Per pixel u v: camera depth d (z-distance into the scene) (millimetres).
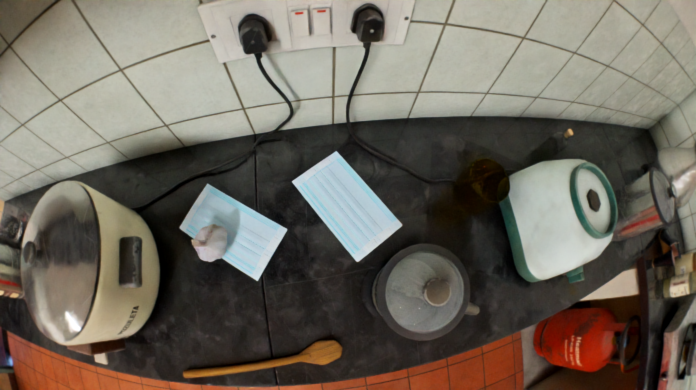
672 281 328
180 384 976
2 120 198
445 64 365
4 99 169
